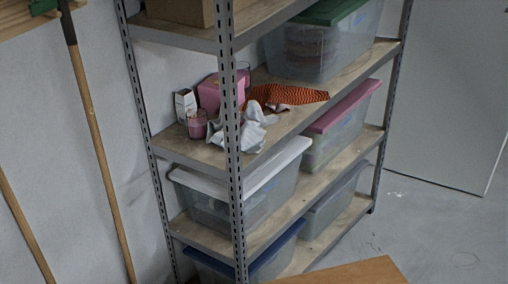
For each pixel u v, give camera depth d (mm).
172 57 1843
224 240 2081
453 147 2745
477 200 2805
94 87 1646
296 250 2586
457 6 2350
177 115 1947
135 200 2013
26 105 1496
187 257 2465
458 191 2882
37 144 1577
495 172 2953
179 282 2434
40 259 1691
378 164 2662
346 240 2730
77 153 1705
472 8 2319
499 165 2993
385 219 2804
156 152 1899
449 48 2470
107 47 1620
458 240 2611
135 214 2048
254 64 2217
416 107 2750
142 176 1985
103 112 1714
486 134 2591
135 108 1812
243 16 1482
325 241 2603
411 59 2618
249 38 1427
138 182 1982
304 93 1962
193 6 1432
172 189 2157
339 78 2032
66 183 1723
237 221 1806
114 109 1744
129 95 1767
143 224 2111
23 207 1636
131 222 2050
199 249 2115
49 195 1691
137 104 1796
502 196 2799
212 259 2242
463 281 2416
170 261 2364
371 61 2095
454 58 2481
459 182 2842
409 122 2828
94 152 1757
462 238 2617
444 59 2513
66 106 1598
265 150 1744
